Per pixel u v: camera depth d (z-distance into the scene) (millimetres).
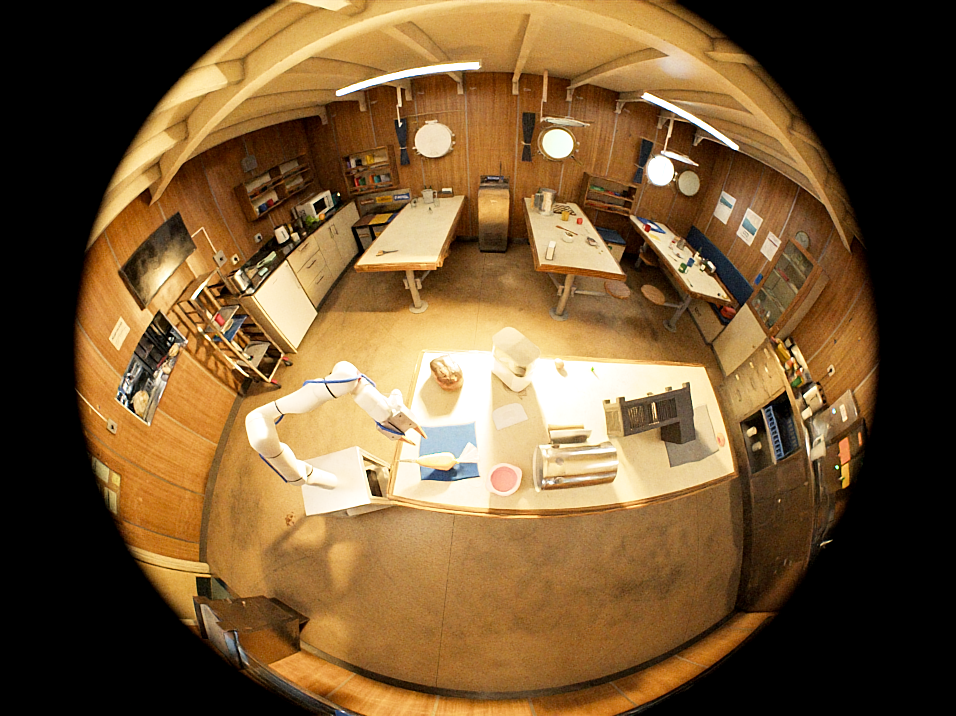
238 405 1723
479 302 2539
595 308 2479
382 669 467
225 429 1494
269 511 1178
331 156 2226
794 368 816
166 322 1271
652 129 1567
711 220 2000
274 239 2033
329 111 1660
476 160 2394
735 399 1438
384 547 1166
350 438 1647
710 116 688
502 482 829
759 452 1084
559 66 1012
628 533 1143
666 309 2500
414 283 2225
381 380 1973
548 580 1018
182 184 573
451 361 1073
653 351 2100
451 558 1146
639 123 1570
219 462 1317
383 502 1078
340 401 1842
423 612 879
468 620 851
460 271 2904
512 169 2453
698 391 1006
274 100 633
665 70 411
